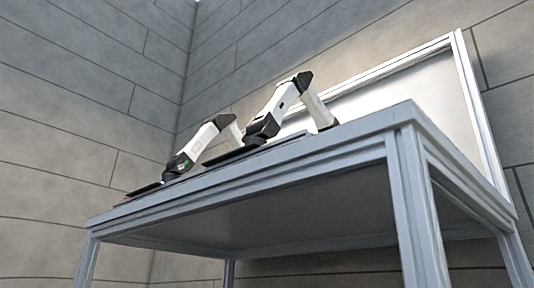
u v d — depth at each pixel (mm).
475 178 692
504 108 1170
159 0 3219
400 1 1652
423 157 498
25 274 1923
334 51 1858
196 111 2788
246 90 2357
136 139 2633
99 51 2614
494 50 1261
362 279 1309
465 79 1163
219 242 1468
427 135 531
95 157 2365
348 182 735
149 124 2755
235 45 2694
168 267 2282
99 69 2572
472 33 1342
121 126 2572
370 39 1703
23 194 2008
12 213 1951
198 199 832
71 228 2135
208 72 2874
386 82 1440
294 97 1041
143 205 990
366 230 1157
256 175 699
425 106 1280
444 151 581
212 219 1088
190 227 1205
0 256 1877
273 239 1371
